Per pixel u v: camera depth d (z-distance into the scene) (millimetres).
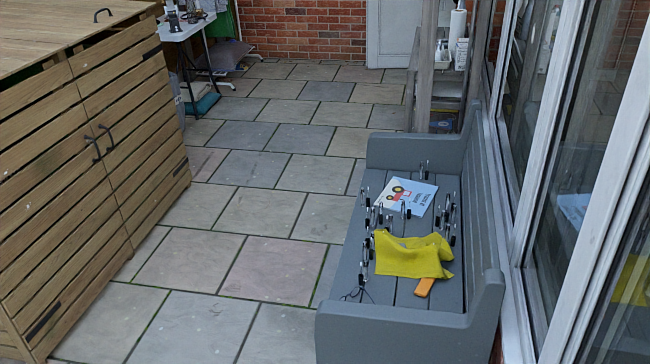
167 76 2700
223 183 3130
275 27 4985
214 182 3144
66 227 2027
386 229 1900
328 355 1490
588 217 845
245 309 2219
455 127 2698
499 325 1433
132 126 2420
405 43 4620
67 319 2079
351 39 4883
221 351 2031
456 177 2270
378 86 4399
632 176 683
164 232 2727
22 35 1996
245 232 2693
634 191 678
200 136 3709
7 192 1724
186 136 3718
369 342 1415
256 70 4890
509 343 1290
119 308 2257
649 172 653
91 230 2183
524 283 1377
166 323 2170
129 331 2140
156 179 2678
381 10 4468
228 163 3344
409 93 2434
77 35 2010
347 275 1754
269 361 1978
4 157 1700
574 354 871
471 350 1341
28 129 1792
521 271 1423
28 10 2314
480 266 1425
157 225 2788
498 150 2033
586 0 1017
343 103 4113
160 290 2344
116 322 2186
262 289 2323
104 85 2410
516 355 1257
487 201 1524
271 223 2752
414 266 1757
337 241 2597
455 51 2308
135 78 2411
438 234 1902
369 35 4584
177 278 2409
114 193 2325
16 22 2152
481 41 2155
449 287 1684
